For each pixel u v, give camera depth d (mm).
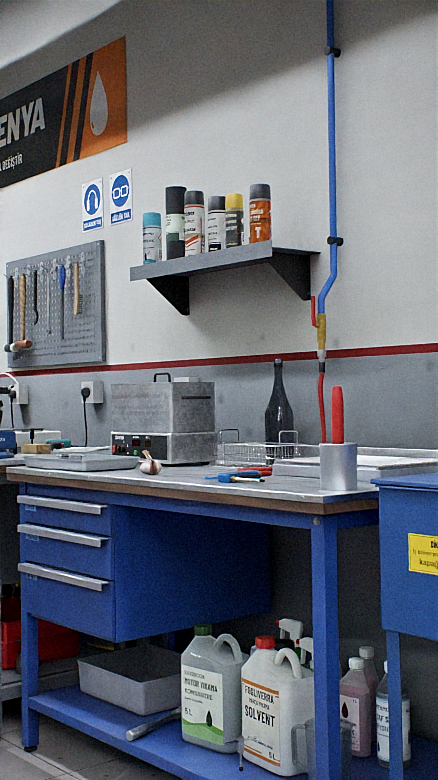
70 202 4100
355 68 2883
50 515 3002
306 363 3043
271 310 3163
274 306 3152
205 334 3422
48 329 4126
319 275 2998
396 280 2768
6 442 3340
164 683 2943
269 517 2256
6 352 4415
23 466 3187
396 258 2768
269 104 3166
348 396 2909
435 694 2674
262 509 2274
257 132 3210
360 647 2698
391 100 2780
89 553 2834
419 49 2704
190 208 3206
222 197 3123
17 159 4438
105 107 3888
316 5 3004
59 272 4050
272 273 3159
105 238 3901
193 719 2659
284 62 3112
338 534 2944
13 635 3453
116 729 2794
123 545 2775
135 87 3736
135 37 3734
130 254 3769
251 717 2518
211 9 3387
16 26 4440
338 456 2180
